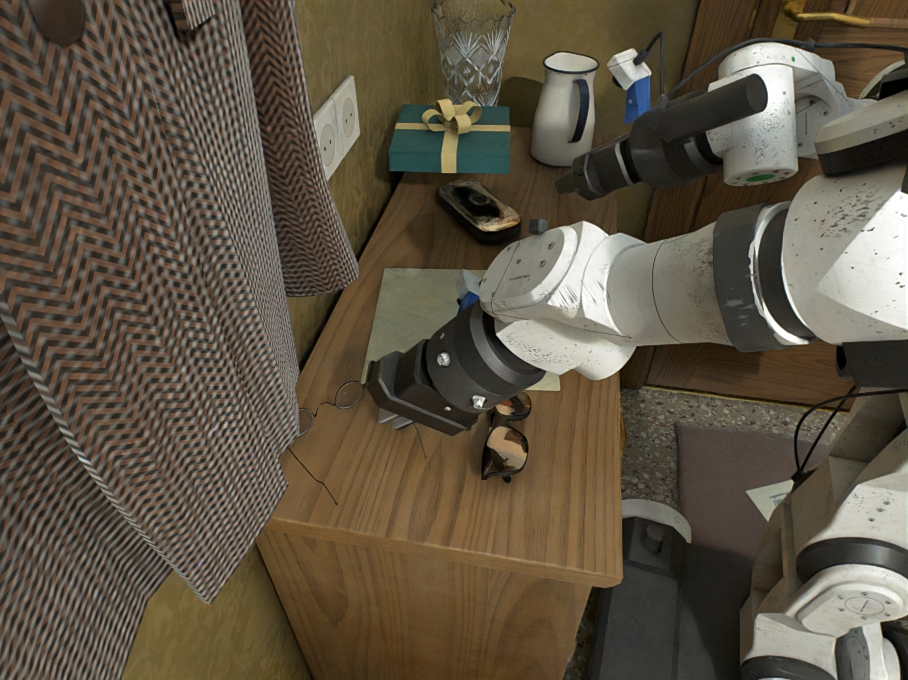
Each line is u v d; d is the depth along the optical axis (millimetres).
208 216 251
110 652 257
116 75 177
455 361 519
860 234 253
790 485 1631
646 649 1150
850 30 1186
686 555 1312
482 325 504
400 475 636
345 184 883
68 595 230
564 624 669
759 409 1839
